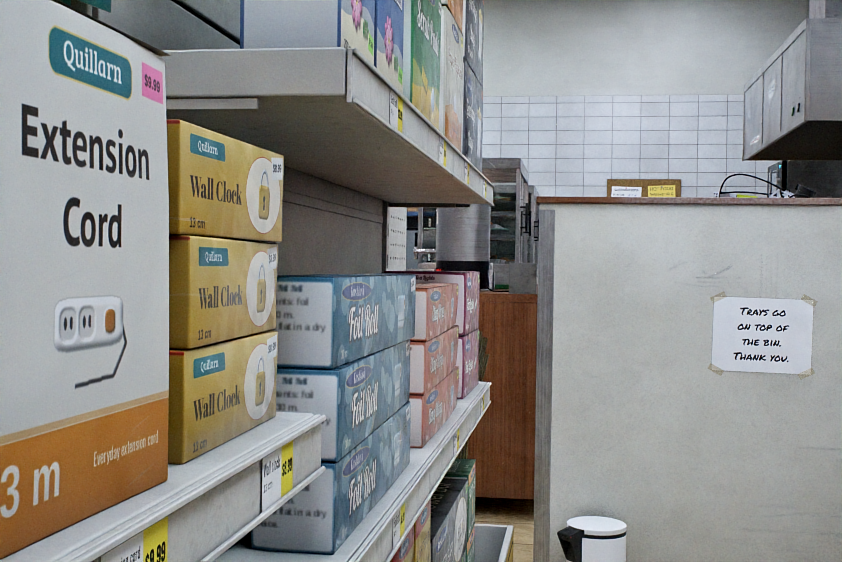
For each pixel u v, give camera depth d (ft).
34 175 1.038
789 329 9.930
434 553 3.899
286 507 2.221
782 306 9.937
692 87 24.383
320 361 2.215
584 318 10.216
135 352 1.269
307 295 2.215
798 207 9.909
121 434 1.238
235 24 3.155
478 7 5.123
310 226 4.084
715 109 24.303
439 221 14.498
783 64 16.475
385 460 2.800
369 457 2.577
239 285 1.714
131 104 1.252
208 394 1.577
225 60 2.113
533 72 24.920
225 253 1.645
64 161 1.095
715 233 10.024
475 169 4.536
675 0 24.417
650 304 10.122
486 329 13.745
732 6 24.229
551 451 10.278
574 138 24.786
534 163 24.932
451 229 14.331
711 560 10.065
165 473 1.363
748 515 10.010
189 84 2.124
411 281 3.160
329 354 2.211
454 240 14.314
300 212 3.933
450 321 4.238
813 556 9.926
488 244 14.524
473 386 5.224
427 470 3.182
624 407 10.169
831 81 14.763
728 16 24.245
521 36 24.952
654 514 10.139
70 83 1.107
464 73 4.668
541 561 10.299
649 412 10.135
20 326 1.020
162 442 1.353
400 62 2.935
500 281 16.729
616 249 10.163
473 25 4.909
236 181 1.693
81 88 1.130
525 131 24.954
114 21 2.336
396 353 2.969
